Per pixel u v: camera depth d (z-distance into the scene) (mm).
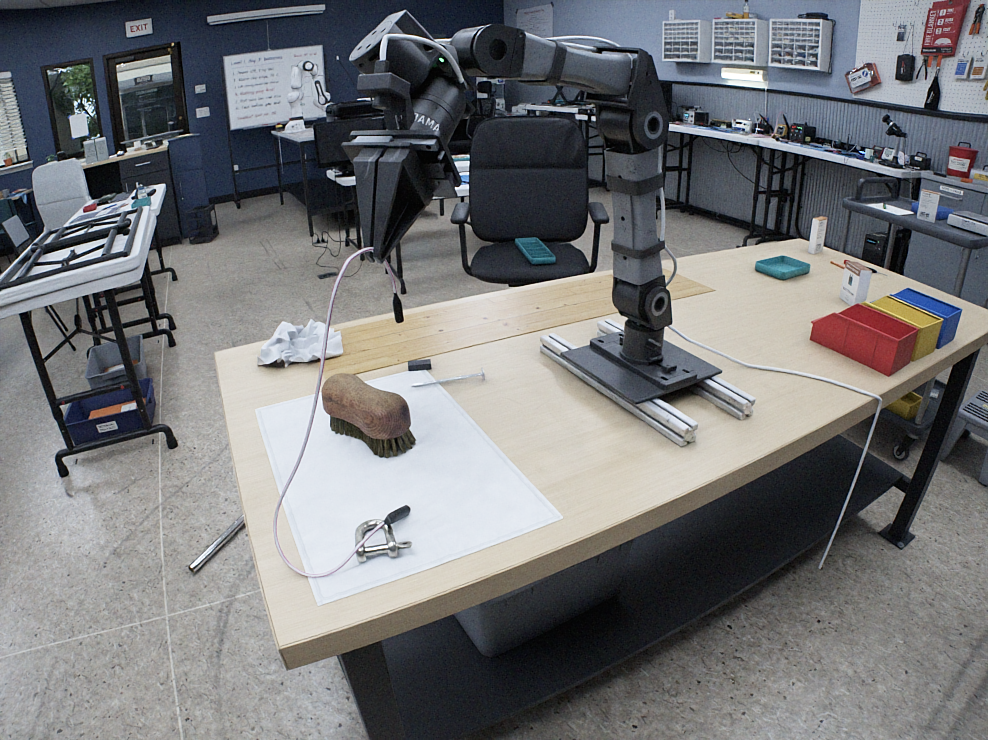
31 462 2053
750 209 4838
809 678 1191
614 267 862
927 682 1113
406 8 6908
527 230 2637
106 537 1691
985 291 2686
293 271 4118
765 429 820
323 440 834
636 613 1183
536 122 2504
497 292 1351
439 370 1017
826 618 1344
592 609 1202
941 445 1371
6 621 1332
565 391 940
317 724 1169
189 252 4858
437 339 1126
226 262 4460
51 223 3728
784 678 1204
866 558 1512
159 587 1518
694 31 4576
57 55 5246
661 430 820
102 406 2388
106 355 2708
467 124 7306
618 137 739
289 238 5006
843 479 1522
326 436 843
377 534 661
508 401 918
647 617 1171
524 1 6973
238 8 6000
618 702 1208
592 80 647
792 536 1344
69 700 1142
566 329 1155
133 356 2786
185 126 6373
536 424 858
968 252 1496
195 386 2612
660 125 720
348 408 800
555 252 2468
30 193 5736
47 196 3574
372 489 734
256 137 6835
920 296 1136
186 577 1561
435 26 7185
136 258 1798
